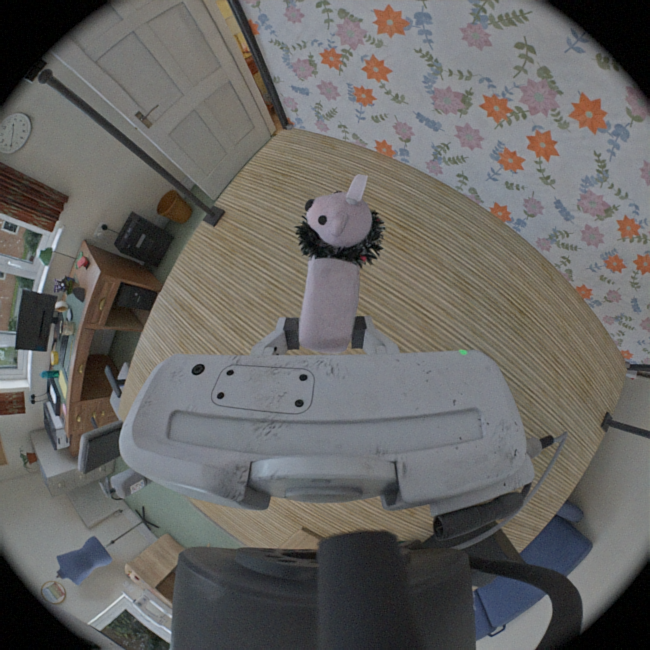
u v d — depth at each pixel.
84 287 0.933
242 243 0.563
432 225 0.490
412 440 0.078
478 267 0.466
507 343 0.443
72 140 0.476
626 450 0.450
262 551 0.057
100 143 0.691
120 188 1.095
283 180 0.561
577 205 0.234
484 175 0.377
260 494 0.083
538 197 0.309
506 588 0.504
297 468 0.058
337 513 0.474
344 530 0.466
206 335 0.560
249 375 0.102
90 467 0.654
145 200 1.384
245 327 0.543
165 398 0.089
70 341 0.940
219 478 0.057
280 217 0.552
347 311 0.124
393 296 0.495
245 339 0.541
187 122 0.928
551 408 0.403
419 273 0.489
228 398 0.092
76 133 0.468
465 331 0.463
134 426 0.069
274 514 0.498
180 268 0.594
